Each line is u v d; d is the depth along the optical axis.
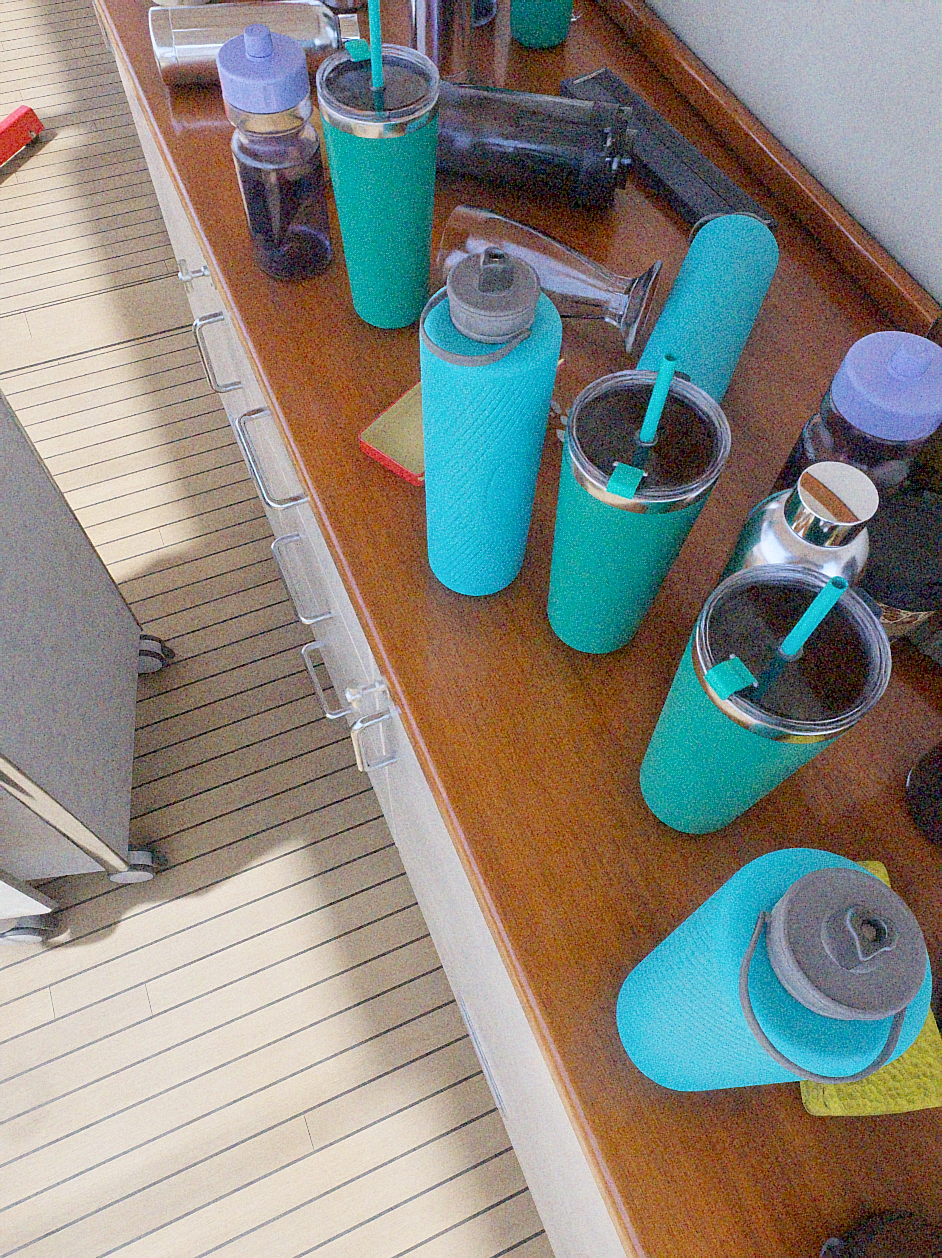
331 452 0.722
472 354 0.458
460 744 0.599
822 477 0.446
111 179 2.319
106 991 1.351
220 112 0.949
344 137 0.632
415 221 0.697
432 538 0.620
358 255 0.723
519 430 0.501
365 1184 1.236
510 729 0.605
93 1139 1.256
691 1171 0.480
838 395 0.546
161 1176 1.236
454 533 0.589
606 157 0.815
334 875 1.443
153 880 1.433
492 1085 1.090
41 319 2.057
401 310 0.769
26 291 2.104
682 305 0.717
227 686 1.607
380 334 0.791
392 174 0.652
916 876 0.562
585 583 0.548
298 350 0.779
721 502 0.706
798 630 0.399
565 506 0.510
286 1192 1.229
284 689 1.606
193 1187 1.230
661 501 0.459
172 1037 1.321
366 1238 1.206
